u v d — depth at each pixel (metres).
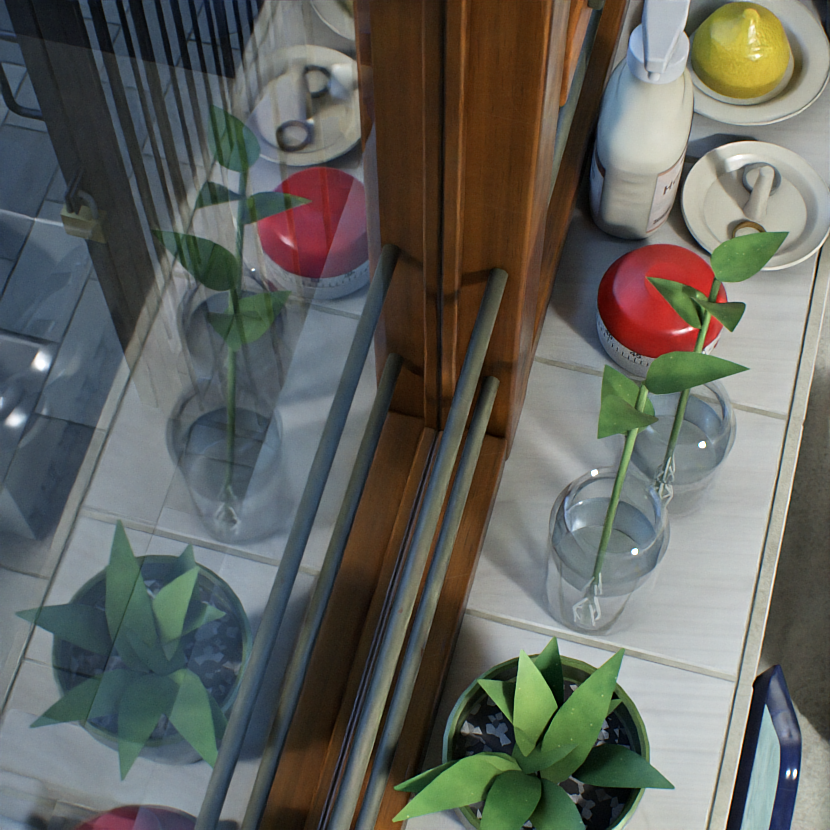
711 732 0.825
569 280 0.940
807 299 0.934
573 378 0.913
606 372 0.770
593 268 0.944
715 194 0.959
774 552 0.867
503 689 0.711
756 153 0.964
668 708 0.831
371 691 0.634
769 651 1.040
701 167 0.960
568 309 0.932
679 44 0.847
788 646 1.044
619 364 0.907
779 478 0.886
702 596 0.857
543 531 0.873
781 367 0.915
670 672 0.839
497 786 0.710
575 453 0.893
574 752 0.717
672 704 0.832
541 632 0.850
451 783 0.700
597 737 0.707
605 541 0.803
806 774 1.008
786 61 0.983
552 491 0.883
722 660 0.841
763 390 0.909
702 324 0.803
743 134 0.984
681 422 0.838
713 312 0.771
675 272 0.880
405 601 0.649
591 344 0.922
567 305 0.933
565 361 0.918
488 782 0.711
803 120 0.988
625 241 0.952
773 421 0.900
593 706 0.706
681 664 0.842
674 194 0.934
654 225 0.937
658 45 0.808
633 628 0.849
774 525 0.874
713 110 0.975
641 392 0.740
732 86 0.980
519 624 0.852
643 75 0.853
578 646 0.846
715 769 0.817
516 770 0.732
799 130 0.985
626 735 0.751
